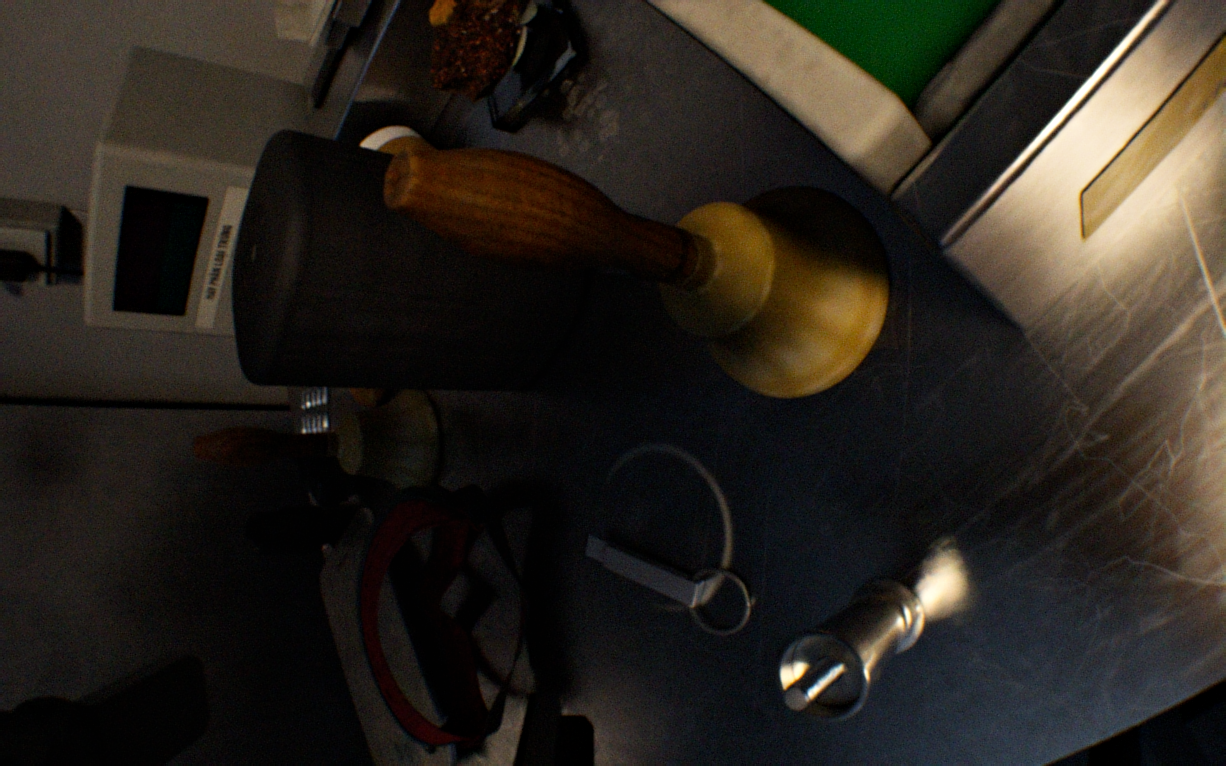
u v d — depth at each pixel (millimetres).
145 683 98
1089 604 130
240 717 580
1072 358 141
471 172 111
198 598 649
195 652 601
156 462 733
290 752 585
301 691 647
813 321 184
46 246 528
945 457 169
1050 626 137
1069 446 140
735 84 237
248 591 698
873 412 189
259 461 340
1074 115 56
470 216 113
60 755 64
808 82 73
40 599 518
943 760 153
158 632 588
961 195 66
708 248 168
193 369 856
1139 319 127
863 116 67
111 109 327
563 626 298
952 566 164
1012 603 147
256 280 231
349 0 350
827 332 187
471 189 111
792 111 76
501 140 366
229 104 408
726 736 219
